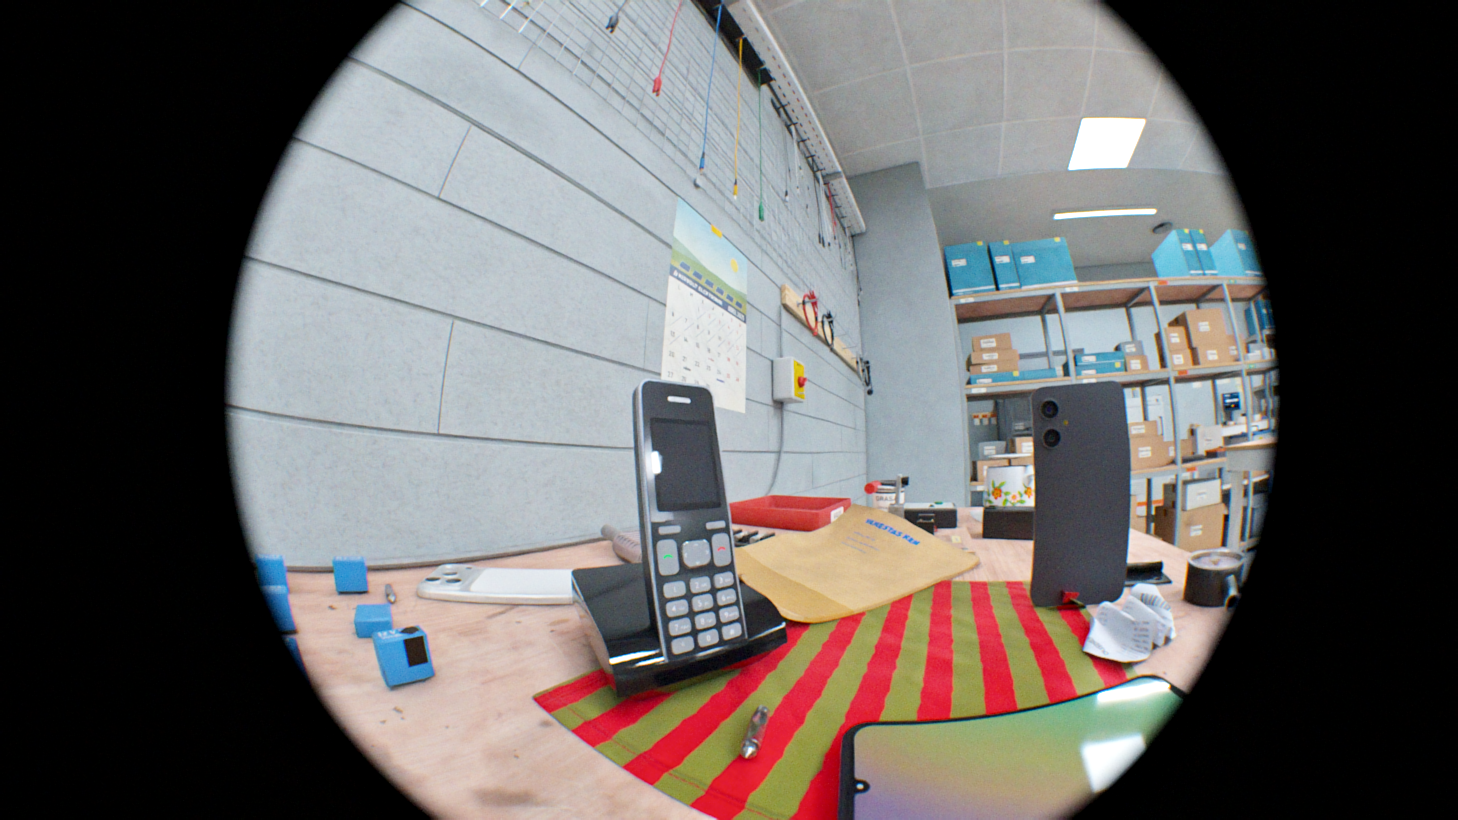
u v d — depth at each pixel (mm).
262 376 139
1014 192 2393
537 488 405
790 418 1141
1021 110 1603
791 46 1467
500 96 340
